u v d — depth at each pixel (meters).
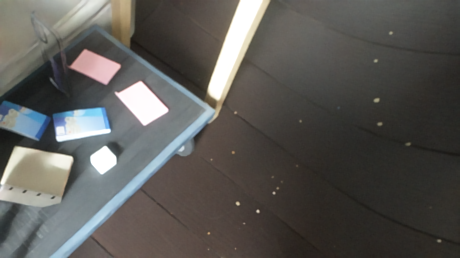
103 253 0.768
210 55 0.958
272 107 0.901
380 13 0.966
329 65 0.937
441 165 0.837
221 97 0.785
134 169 0.665
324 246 0.777
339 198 0.816
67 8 0.760
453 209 0.803
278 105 0.903
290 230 0.789
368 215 0.802
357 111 0.892
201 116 0.711
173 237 0.782
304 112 0.896
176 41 0.973
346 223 0.796
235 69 0.710
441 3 0.954
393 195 0.817
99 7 0.801
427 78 0.905
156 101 0.710
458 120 0.868
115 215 0.799
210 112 0.714
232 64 0.677
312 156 0.854
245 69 0.942
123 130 0.694
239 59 0.683
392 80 0.911
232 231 0.787
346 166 0.844
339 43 0.954
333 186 0.831
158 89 0.729
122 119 0.703
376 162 0.846
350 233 0.788
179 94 0.725
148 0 1.017
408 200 0.812
